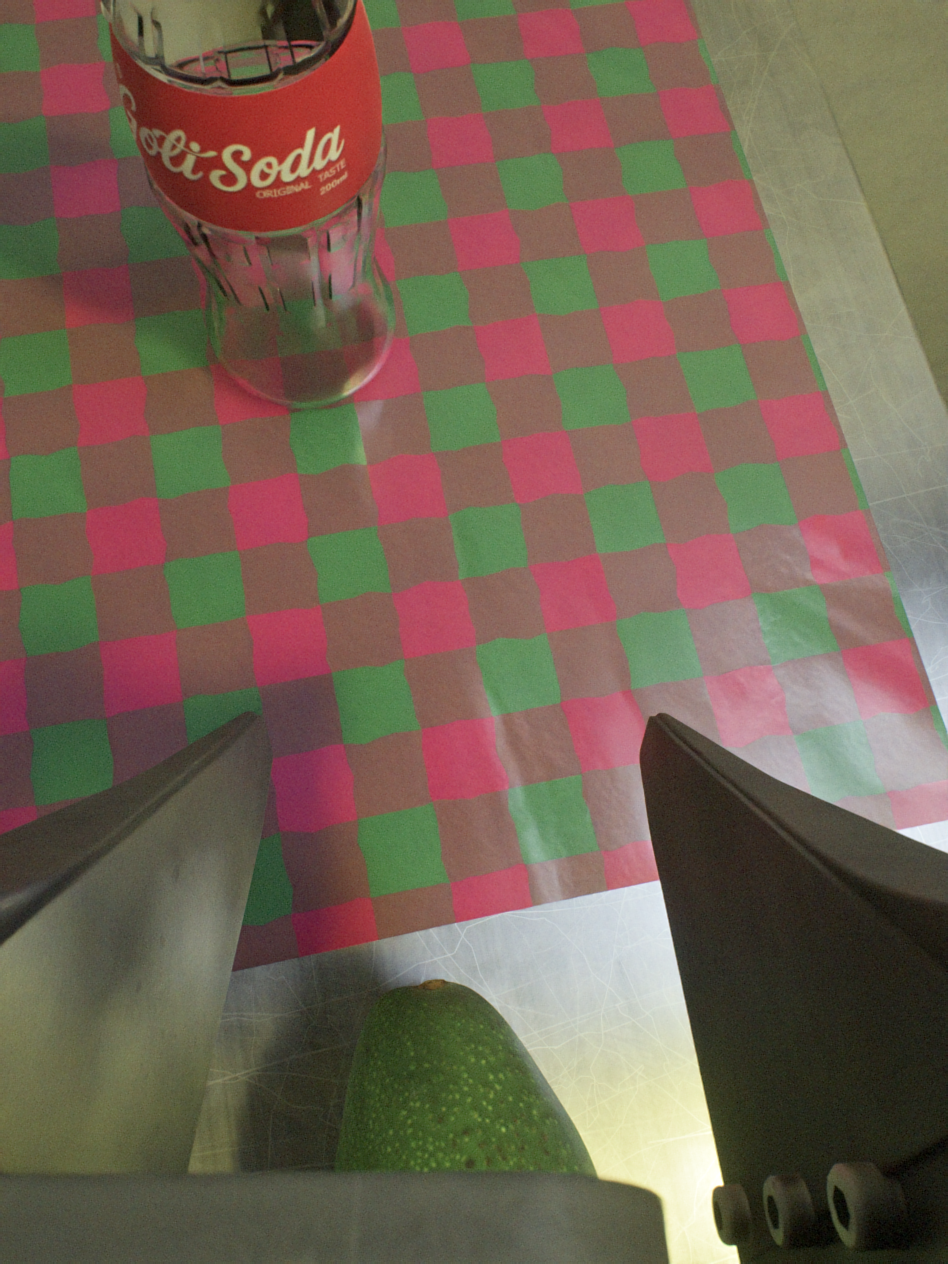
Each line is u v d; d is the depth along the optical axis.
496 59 0.312
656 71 0.314
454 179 0.297
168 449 0.266
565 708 0.250
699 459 0.274
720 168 0.304
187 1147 0.113
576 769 0.246
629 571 0.263
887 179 0.718
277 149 0.178
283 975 0.229
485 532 0.263
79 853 0.083
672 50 0.317
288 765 0.242
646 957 0.235
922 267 0.844
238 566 0.257
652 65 0.315
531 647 0.255
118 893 0.088
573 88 0.310
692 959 0.123
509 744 0.247
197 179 0.184
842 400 0.283
